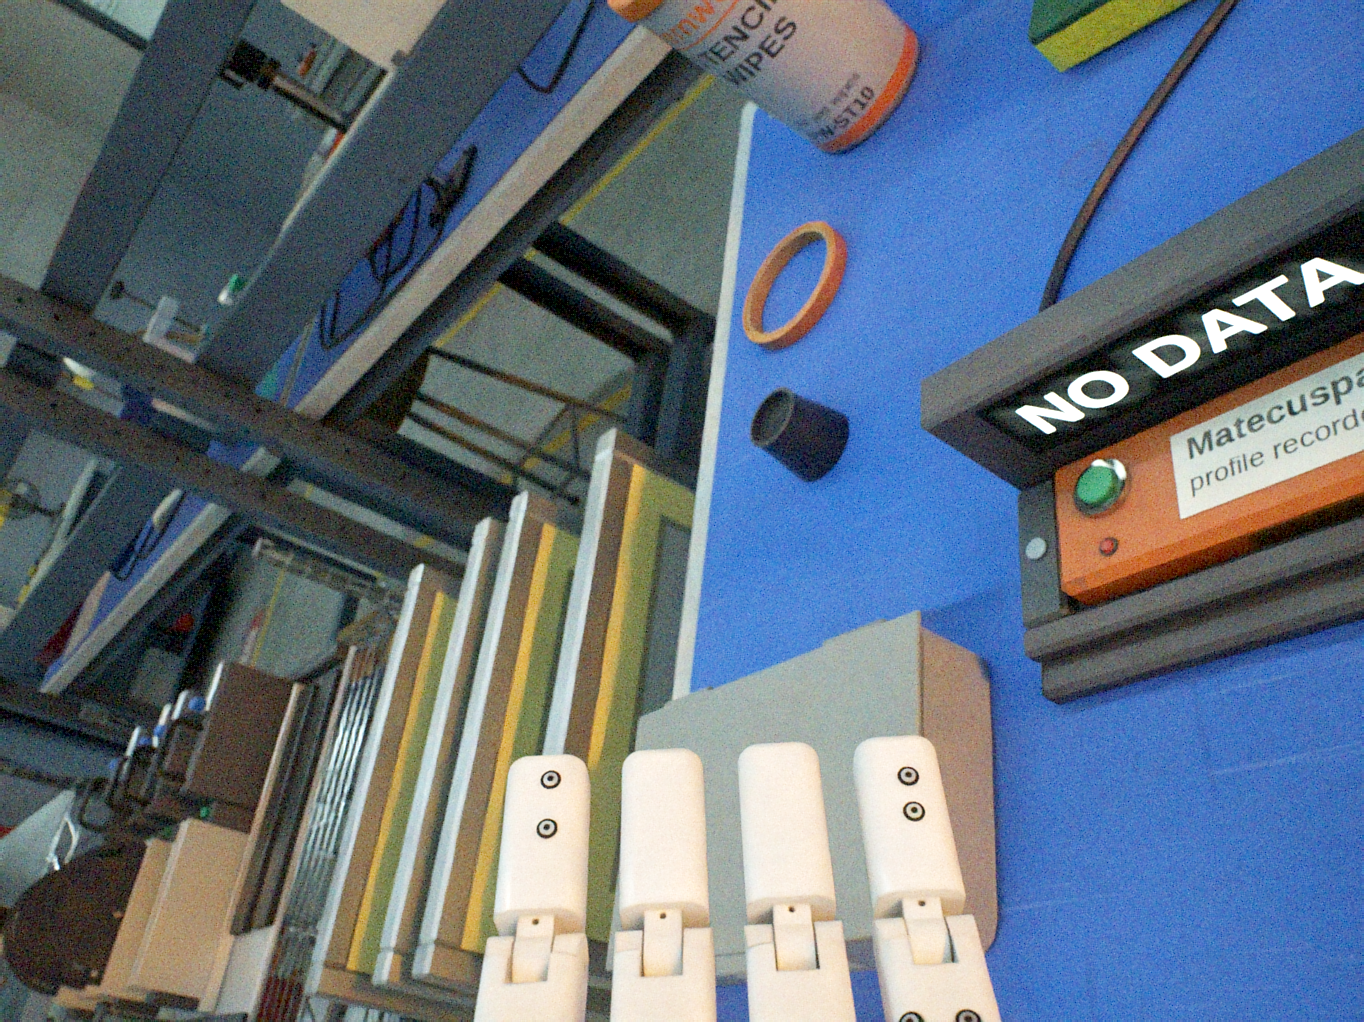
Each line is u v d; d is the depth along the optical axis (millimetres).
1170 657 426
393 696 1135
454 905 875
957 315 627
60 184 6364
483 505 2018
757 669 645
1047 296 564
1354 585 380
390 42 1255
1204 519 413
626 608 898
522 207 1472
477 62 1247
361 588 1415
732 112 3197
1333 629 393
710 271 2907
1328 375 396
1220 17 548
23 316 1643
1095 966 413
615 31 1276
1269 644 405
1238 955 375
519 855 186
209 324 6620
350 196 1440
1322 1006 349
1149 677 438
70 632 3234
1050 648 460
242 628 5469
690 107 3470
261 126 6347
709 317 2633
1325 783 375
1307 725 387
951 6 763
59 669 3116
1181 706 427
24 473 5718
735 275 865
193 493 2004
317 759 1440
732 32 715
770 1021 161
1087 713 459
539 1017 165
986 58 704
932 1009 161
